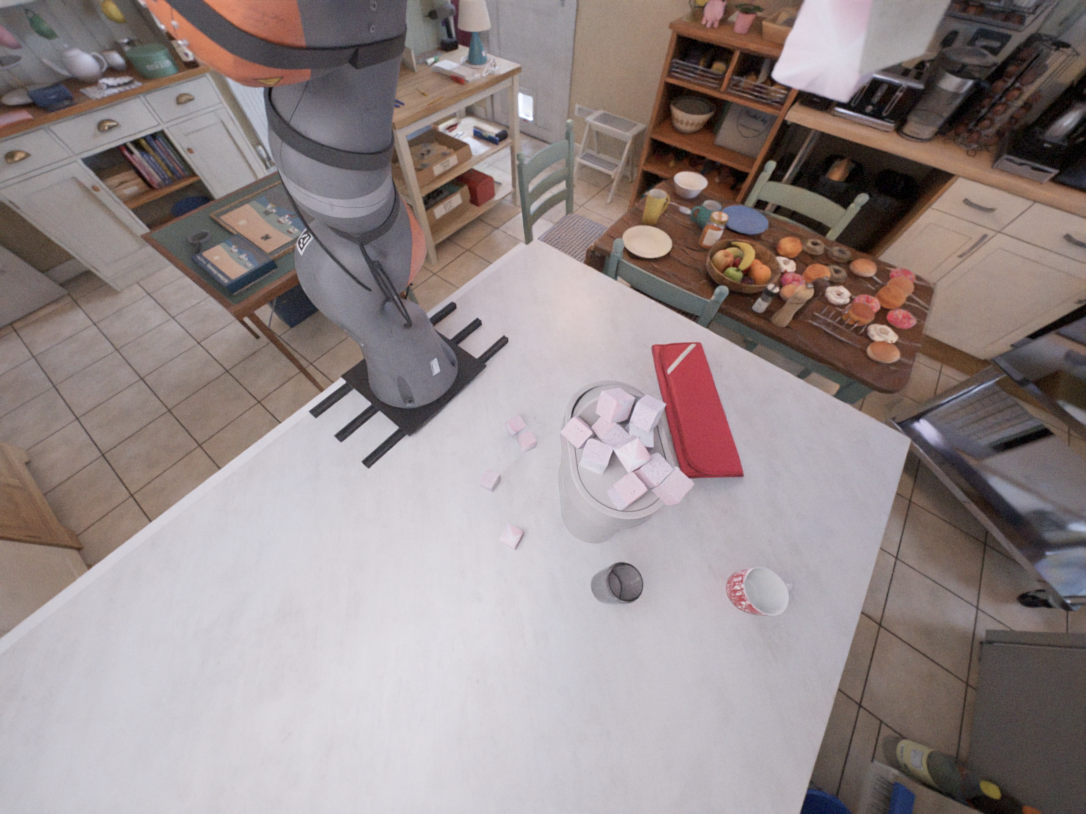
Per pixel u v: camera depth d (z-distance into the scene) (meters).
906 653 1.404
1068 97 1.385
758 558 0.777
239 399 1.920
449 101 1.883
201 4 0.214
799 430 0.936
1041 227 1.523
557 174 1.814
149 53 1.877
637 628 0.707
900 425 1.704
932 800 1.034
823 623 0.717
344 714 0.632
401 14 0.329
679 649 0.691
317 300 0.620
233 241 1.446
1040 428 1.712
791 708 0.648
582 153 2.847
